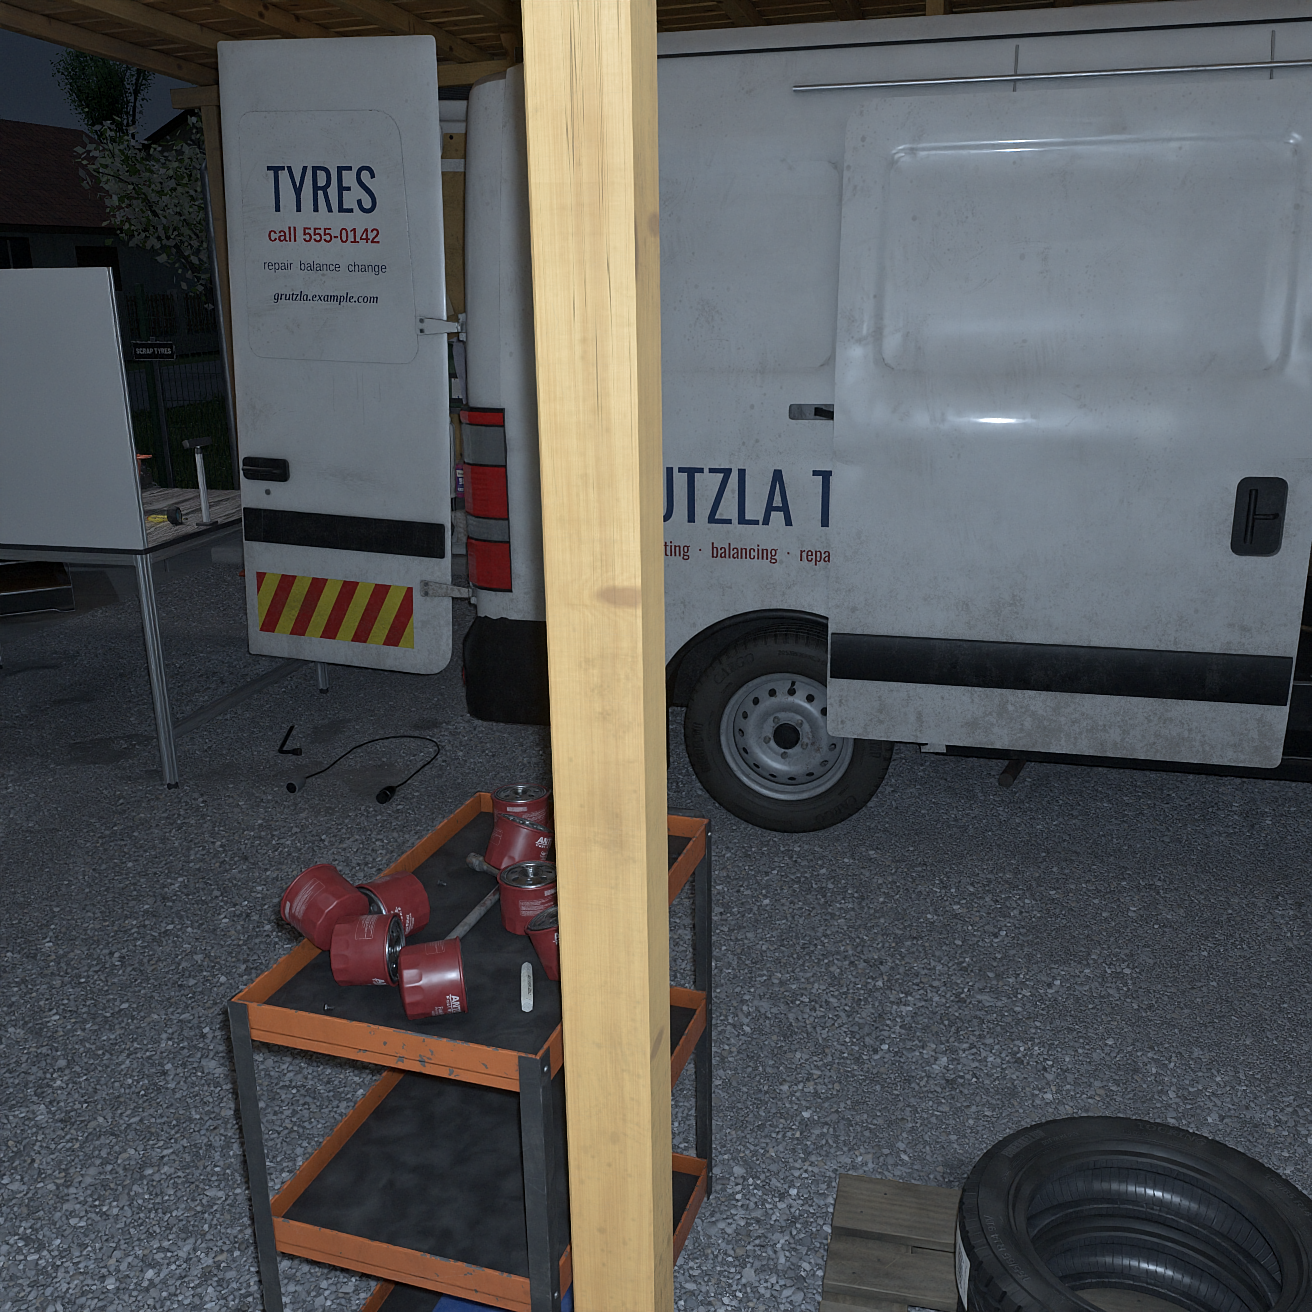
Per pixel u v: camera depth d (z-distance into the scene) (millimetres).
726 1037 3188
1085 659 3737
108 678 6111
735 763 4286
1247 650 3632
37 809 4618
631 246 1176
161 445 9785
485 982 1804
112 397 4353
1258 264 3416
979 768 4852
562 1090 2123
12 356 4406
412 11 6636
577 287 1197
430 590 4418
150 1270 2454
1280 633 3597
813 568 3972
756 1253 2482
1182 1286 2175
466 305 4122
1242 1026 3189
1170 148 3437
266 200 4252
